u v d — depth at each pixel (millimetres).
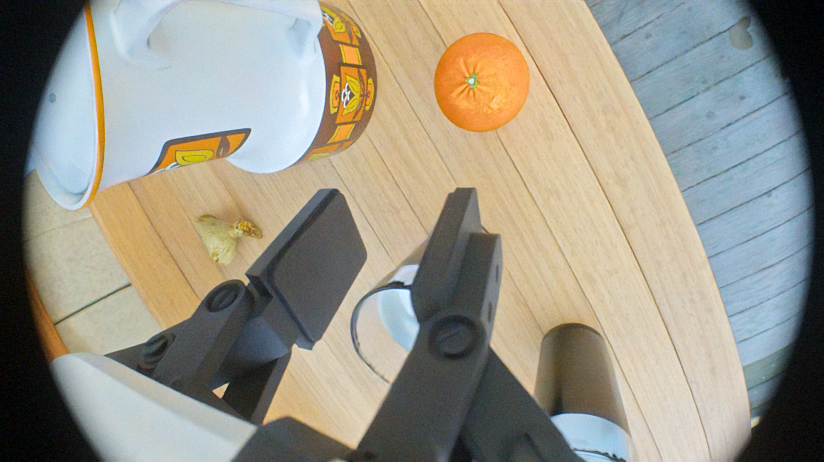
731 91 842
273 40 174
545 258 269
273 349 88
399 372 57
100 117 98
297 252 90
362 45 234
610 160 231
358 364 381
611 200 239
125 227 405
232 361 84
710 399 256
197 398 64
